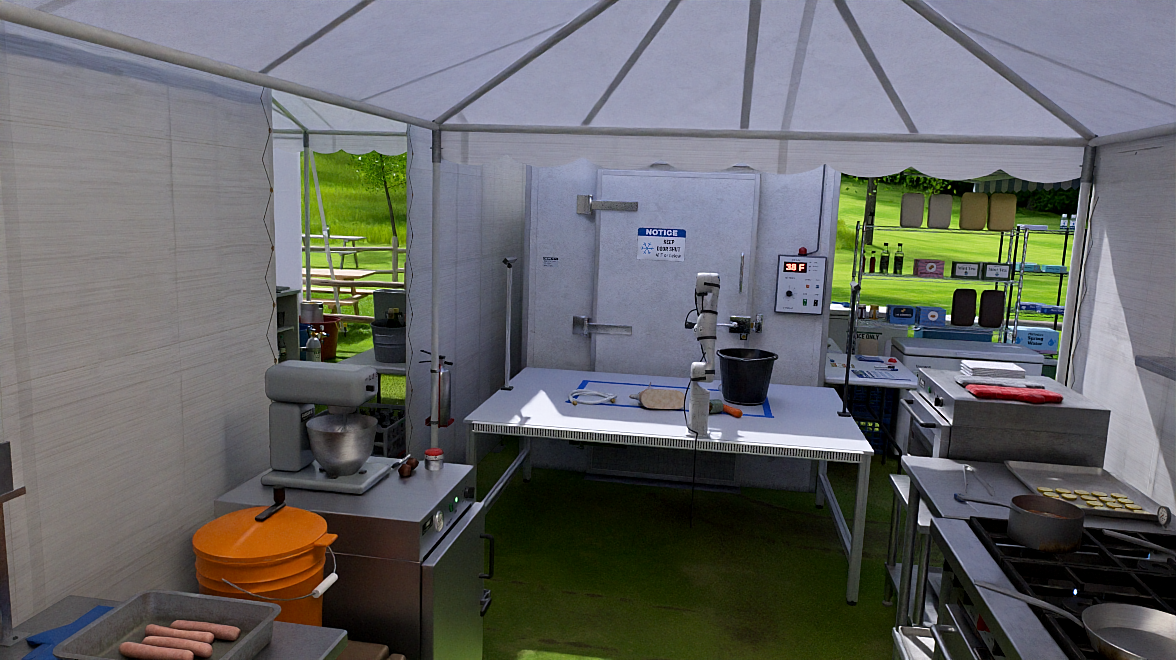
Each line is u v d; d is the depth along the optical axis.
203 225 2.469
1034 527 2.206
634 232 5.107
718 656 3.311
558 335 5.377
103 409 2.116
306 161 9.053
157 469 2.330
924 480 2.799
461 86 3.480
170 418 2.370
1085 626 1.715
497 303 5.746
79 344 2.022
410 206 4.051
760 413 4.246
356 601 2.307
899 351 6.056
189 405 2.457
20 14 1.620
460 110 3.771
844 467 5.803
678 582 3.945
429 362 4.475
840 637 3.493
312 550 1.938
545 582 3.894
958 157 3.642
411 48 2.744
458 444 5.076
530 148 3.951
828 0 2.747
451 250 4.709
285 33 2.264
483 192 5.258
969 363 3.506
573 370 5.144
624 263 5.146
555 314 5.359
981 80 3.161
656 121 3.774
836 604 3.784
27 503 1.895
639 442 3.775
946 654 2.176
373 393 2.488
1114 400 3.239
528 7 2.705
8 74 1.779
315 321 8.815
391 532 2.257
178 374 2.397
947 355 5.832
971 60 3.031
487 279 5.476
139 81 2.162
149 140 2.212
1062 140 3.517
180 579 2.462
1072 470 2.936
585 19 2.920
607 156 3.897
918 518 3.207
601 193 5.104
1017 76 3.067
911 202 6.461
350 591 2.306
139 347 2.231
